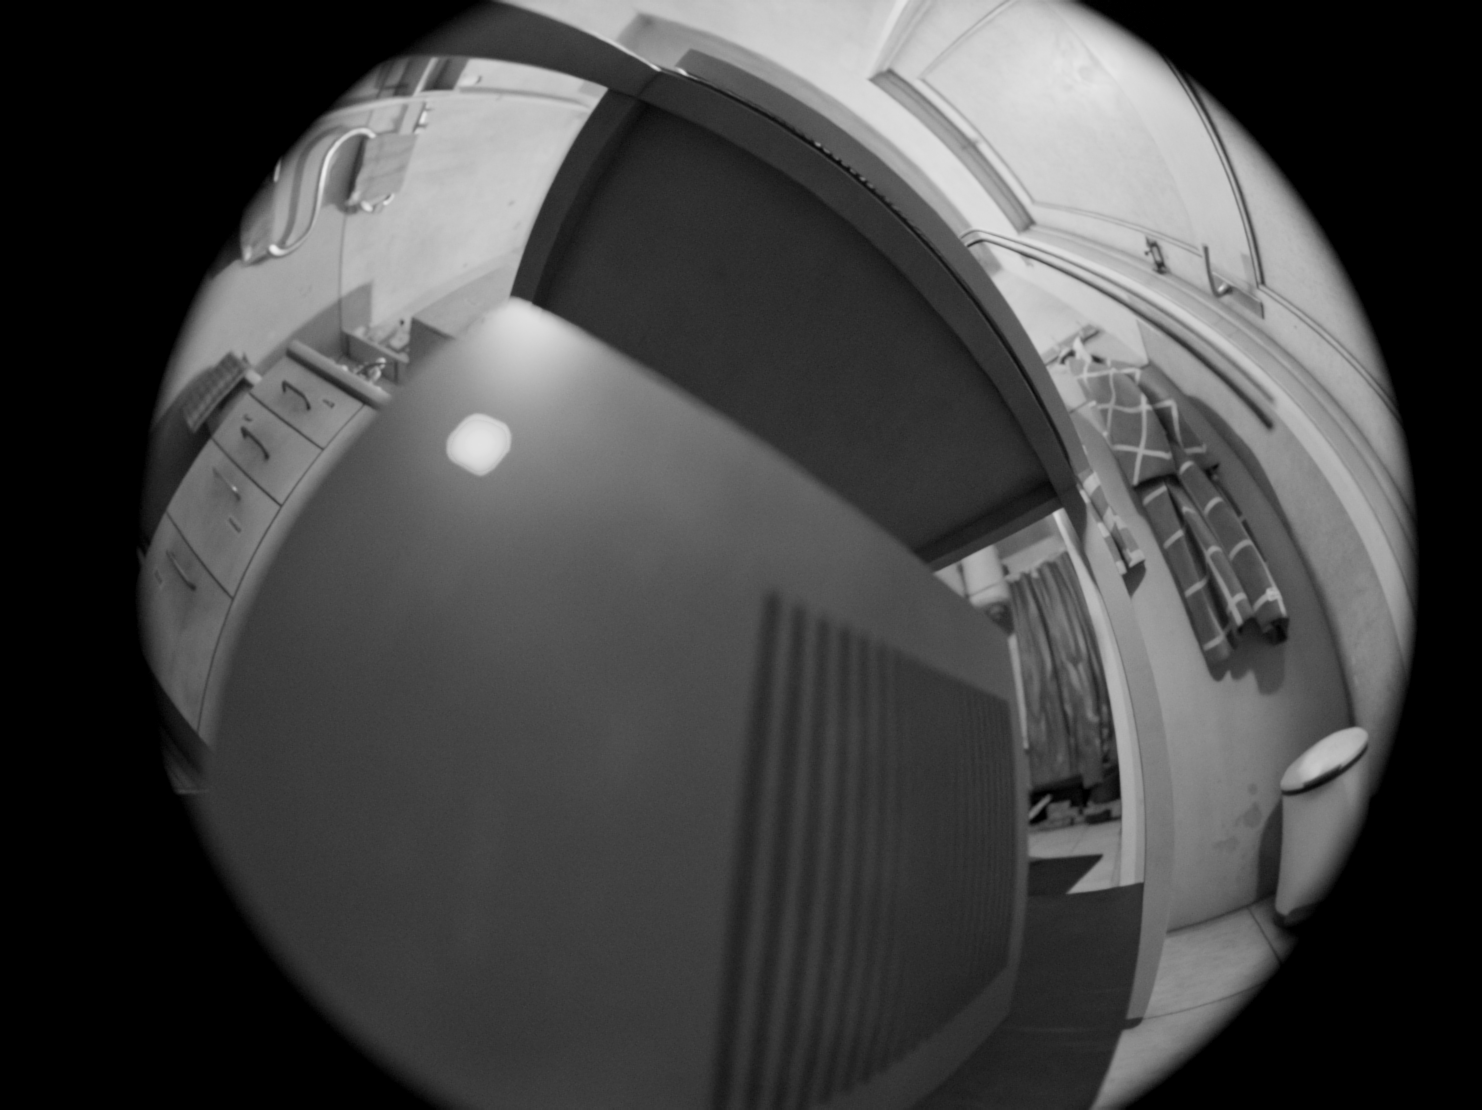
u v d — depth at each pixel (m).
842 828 0.085
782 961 0.055
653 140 0.191
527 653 0.058
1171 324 0.385
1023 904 0.130
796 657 0.101
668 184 0.242
